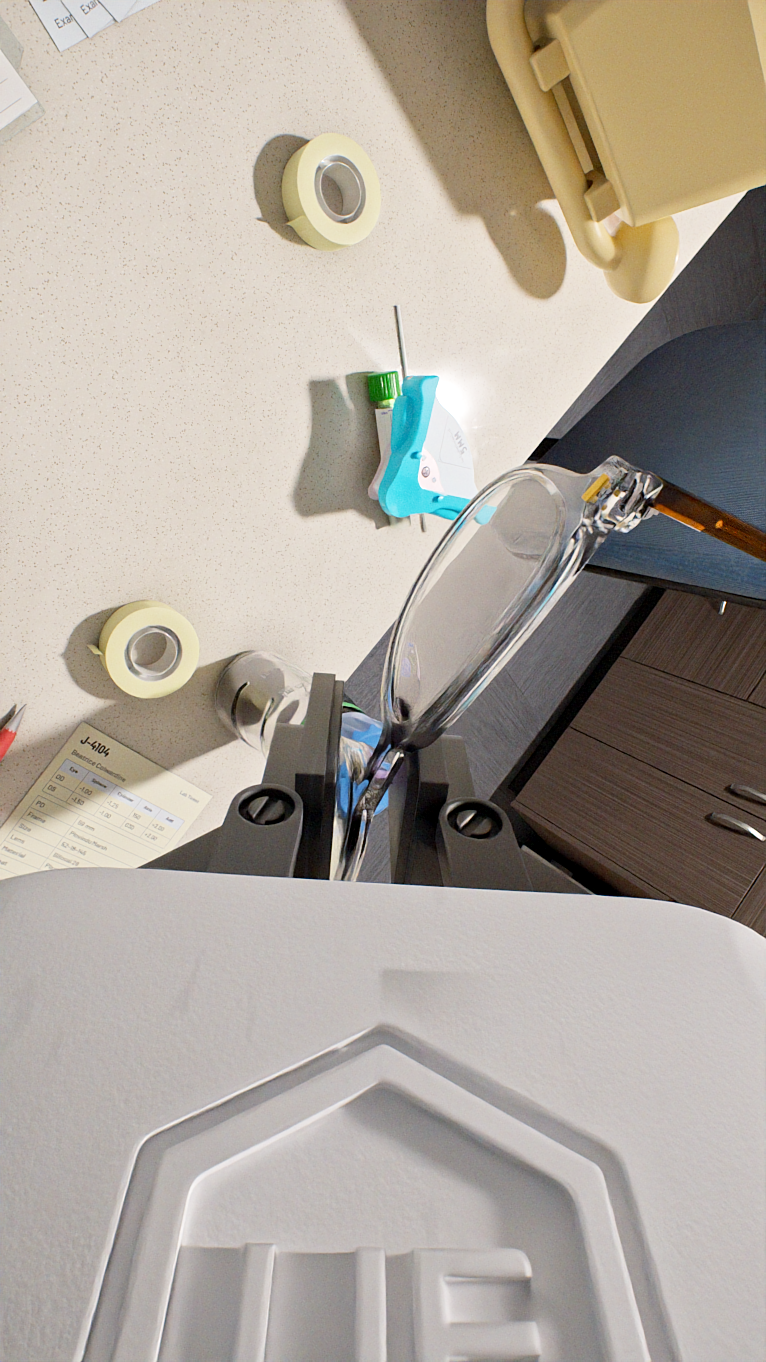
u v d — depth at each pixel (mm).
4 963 57
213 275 325
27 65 249
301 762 108
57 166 269
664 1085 52
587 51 299
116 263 298
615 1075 52
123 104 274
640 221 364
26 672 340
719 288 1705
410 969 60
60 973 56
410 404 371
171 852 98
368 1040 54
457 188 387
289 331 359
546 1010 57
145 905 64
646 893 1428
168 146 291
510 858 96
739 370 666
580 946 64
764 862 1312
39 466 310
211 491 366
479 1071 51
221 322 336
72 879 66
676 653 1723
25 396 296
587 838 1576
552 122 344
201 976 57
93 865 400
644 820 1518
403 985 58
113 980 56
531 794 1739
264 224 330
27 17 242
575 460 715
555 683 1860
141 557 356
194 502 362
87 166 276
